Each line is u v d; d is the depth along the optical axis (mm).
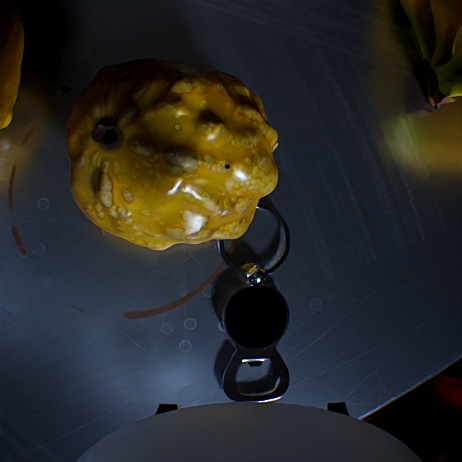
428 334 246
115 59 222
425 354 245
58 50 217
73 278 214
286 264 233
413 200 248
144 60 168
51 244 212
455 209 253
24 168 212
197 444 80
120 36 223
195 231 175
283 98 237
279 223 233
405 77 251
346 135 242
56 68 216
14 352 206
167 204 166
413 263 246
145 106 158
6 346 206
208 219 175
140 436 87
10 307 207
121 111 159
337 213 239
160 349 219
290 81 238
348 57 245
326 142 240
